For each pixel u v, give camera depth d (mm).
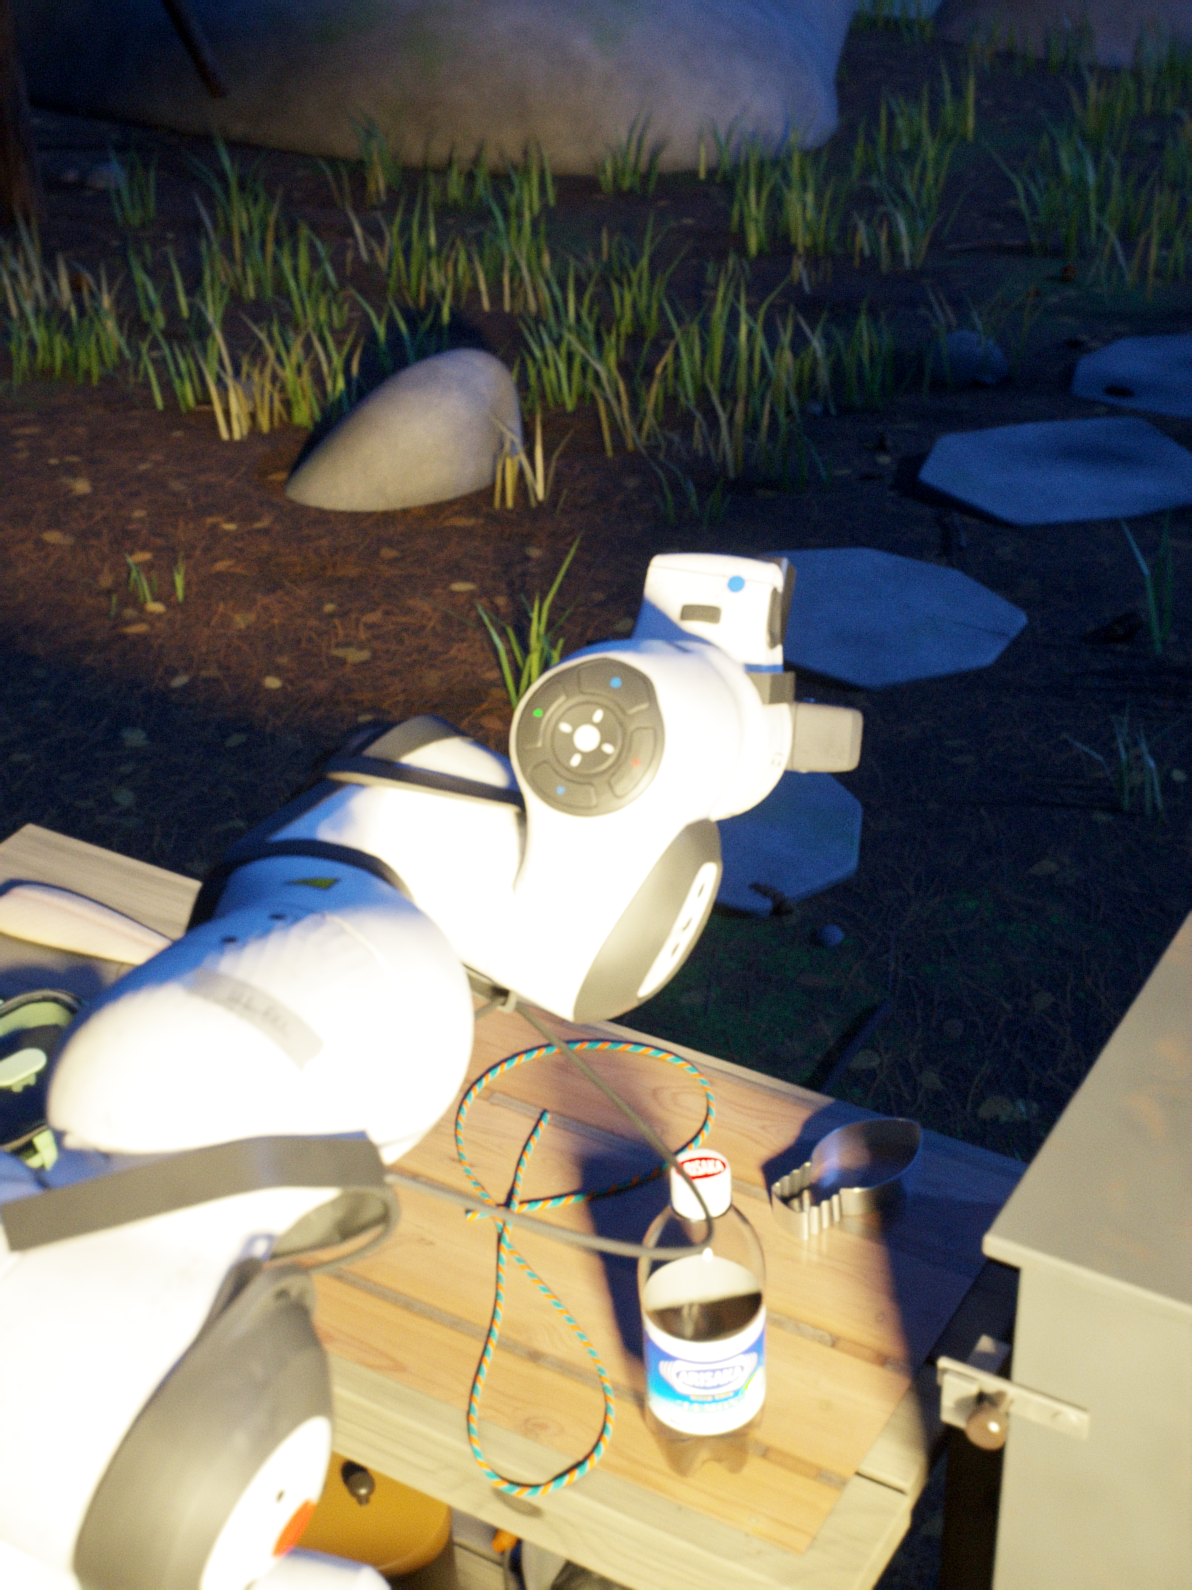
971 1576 1774
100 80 6645
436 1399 1448
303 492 4100
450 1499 1486
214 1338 739
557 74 6119
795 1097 1670
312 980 815
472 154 6244
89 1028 784
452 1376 1462
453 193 6055
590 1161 1622
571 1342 1482
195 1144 767
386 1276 1537
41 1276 744
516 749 1030
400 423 4024
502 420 4195
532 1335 1488
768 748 1133
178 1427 720
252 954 812
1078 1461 1108
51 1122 793
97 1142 775
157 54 6504
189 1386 727
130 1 6535
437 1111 885
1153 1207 1065
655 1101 1672
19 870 1947
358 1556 1754
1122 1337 1052
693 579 1159
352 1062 811
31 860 1958
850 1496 1373
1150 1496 1094
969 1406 1108
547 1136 1646
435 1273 1537
